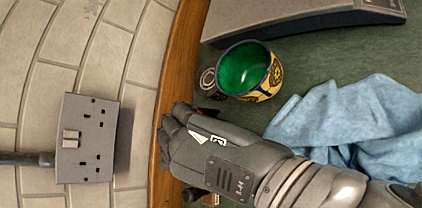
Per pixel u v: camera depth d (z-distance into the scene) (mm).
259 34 266
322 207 88
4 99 129
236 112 313
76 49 205
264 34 264
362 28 198
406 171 144
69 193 210
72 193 214
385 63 182
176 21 336
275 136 241
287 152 121
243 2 249
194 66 390
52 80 185
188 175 145
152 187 318
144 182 321
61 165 182
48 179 186
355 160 187
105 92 256
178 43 347
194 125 134
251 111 295
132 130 300
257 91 219
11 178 139
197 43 390
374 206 71
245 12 244
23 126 156
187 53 370
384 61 182
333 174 95
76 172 199
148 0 288
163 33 332
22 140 156
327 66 227
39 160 163
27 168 161
